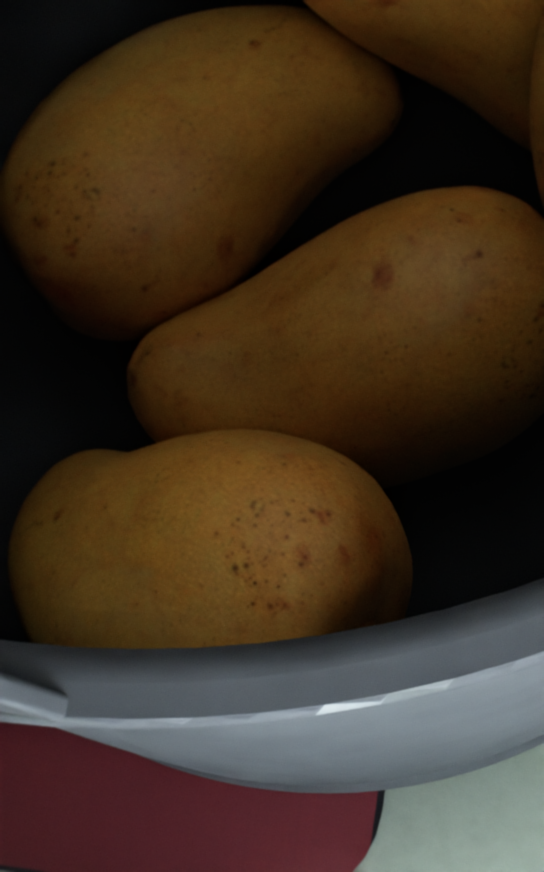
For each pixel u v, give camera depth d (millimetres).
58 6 515
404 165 513
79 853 487
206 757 357
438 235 422
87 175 440
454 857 486
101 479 431
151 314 454
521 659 223
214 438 422
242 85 453
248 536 400
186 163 442
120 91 449
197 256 449
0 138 516
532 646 223
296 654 224
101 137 442
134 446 499
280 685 223
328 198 512
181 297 454
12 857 487
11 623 486
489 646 223
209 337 443
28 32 513
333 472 411
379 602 414
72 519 430
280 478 407
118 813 489
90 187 439
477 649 223
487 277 420
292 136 460
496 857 486
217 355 441
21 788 490
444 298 420
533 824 488
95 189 439
